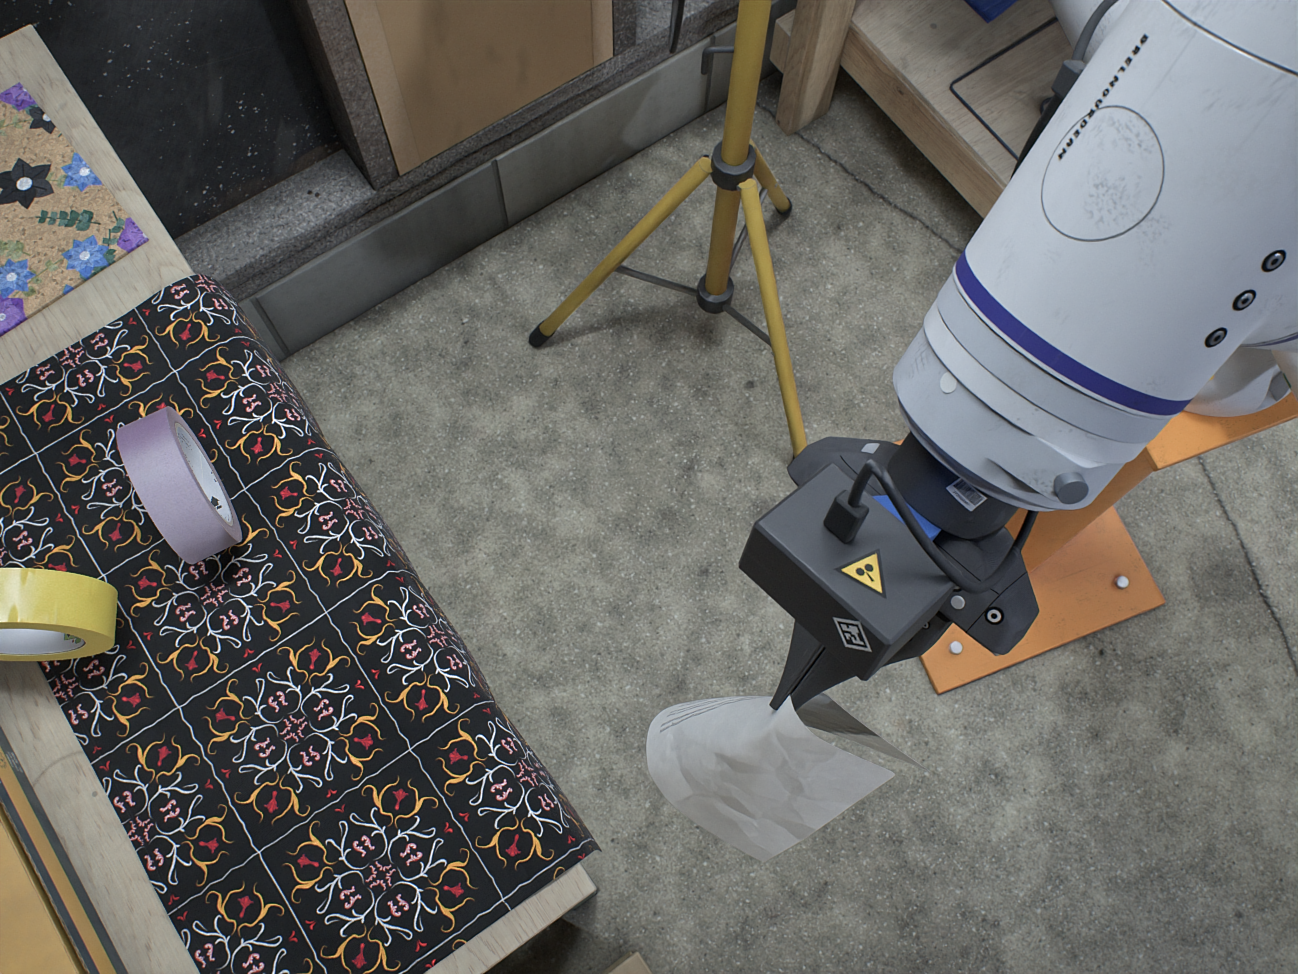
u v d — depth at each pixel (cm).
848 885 154.8
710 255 157.3
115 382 90.8
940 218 190.6
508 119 164.6
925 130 176.5
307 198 158.9
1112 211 36.8
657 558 170.0
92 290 93.7
